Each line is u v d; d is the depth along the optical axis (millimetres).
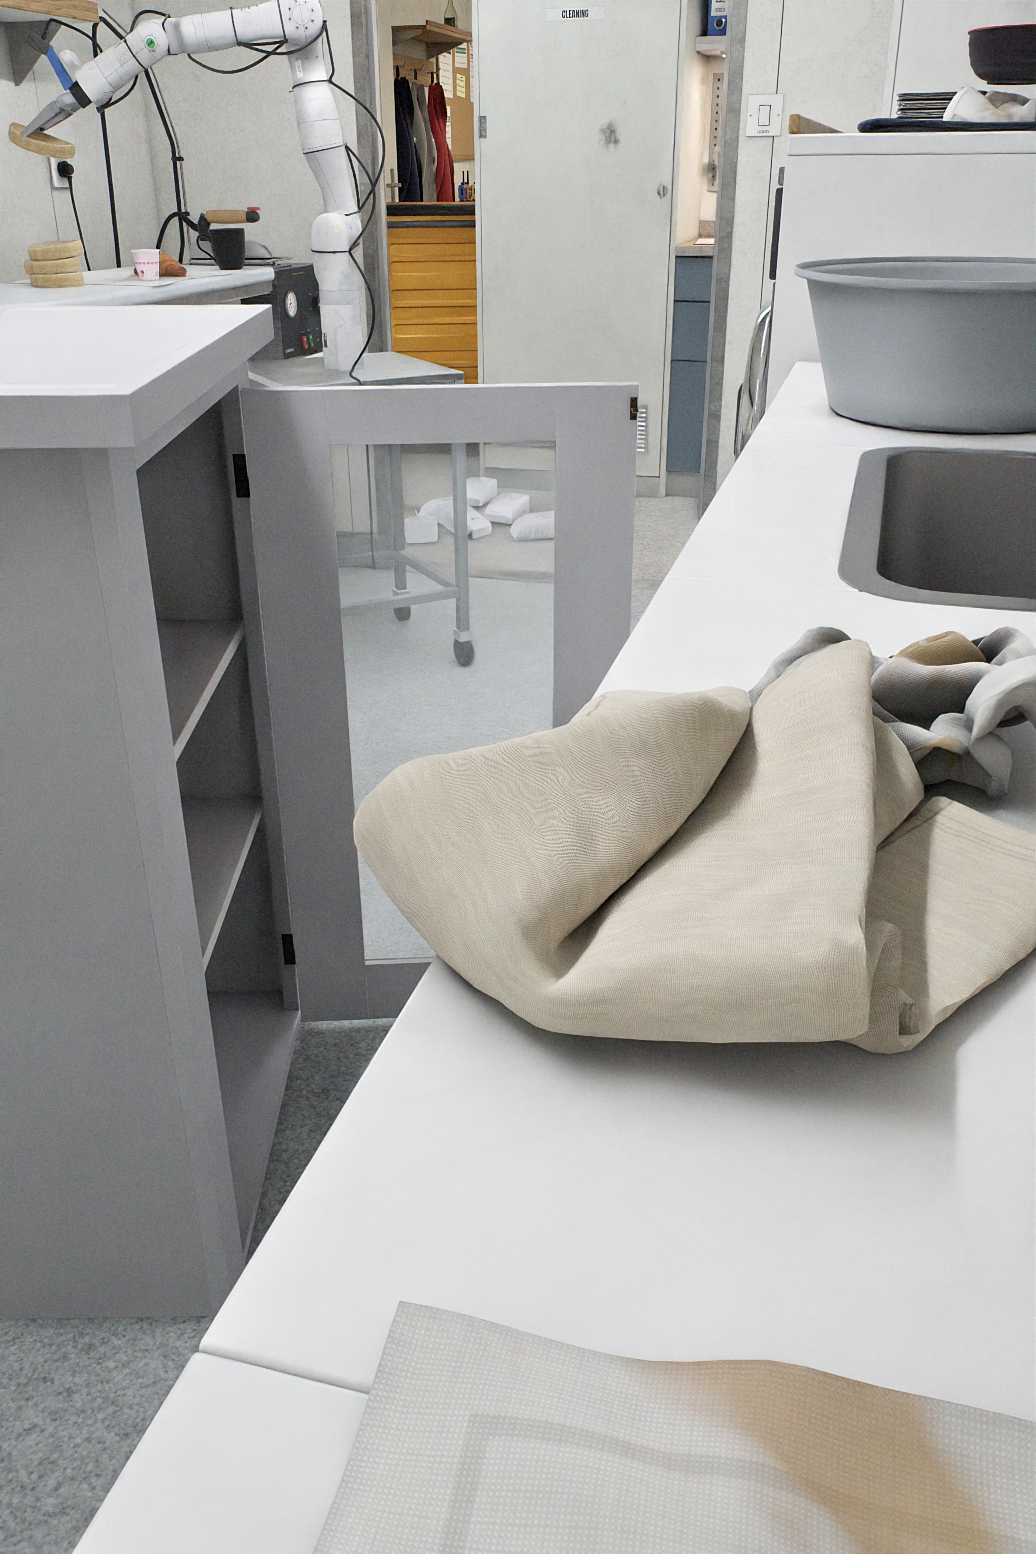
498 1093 353
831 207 1571
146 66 2614
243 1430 260
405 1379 265
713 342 3381
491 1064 365
